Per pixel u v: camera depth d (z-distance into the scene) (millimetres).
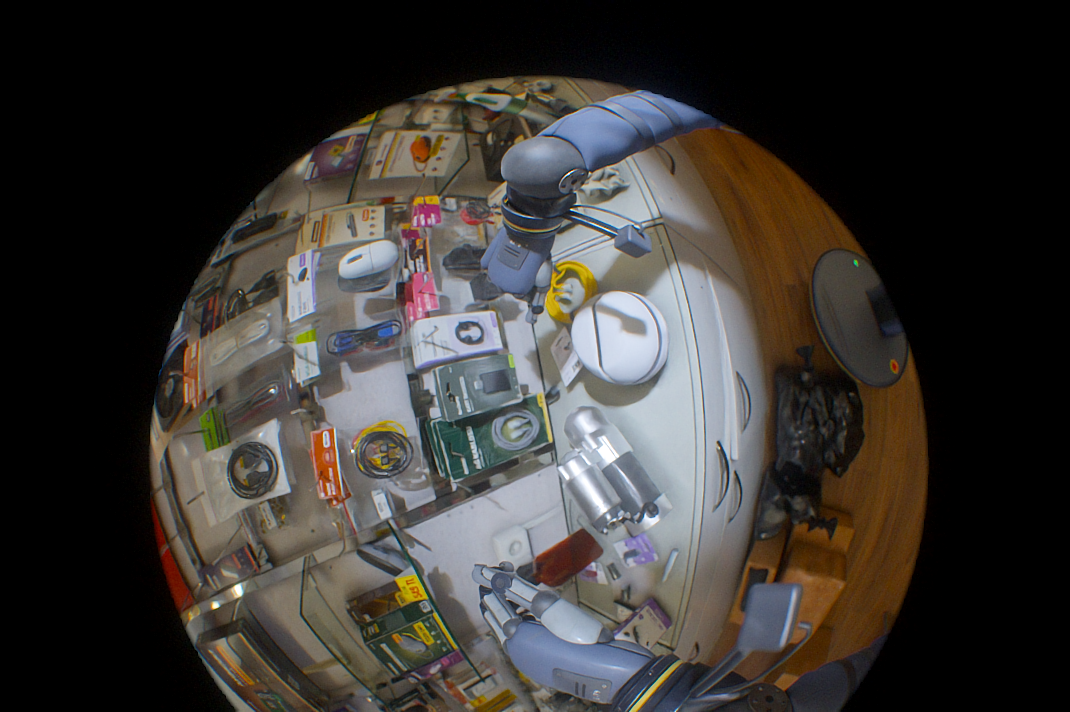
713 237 514
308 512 438
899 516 365
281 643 359
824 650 636
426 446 571
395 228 407
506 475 695
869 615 455
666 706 98
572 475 482
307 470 431
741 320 631
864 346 353
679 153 453
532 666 161
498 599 203
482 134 364
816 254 428
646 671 127
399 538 516
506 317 659
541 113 198
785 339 805
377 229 313
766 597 69
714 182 595
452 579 672
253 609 318
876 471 520
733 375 523
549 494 827
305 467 428
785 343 814
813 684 56
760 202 489
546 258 256
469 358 622
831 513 768
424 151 276
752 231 642
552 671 151
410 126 215
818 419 615
